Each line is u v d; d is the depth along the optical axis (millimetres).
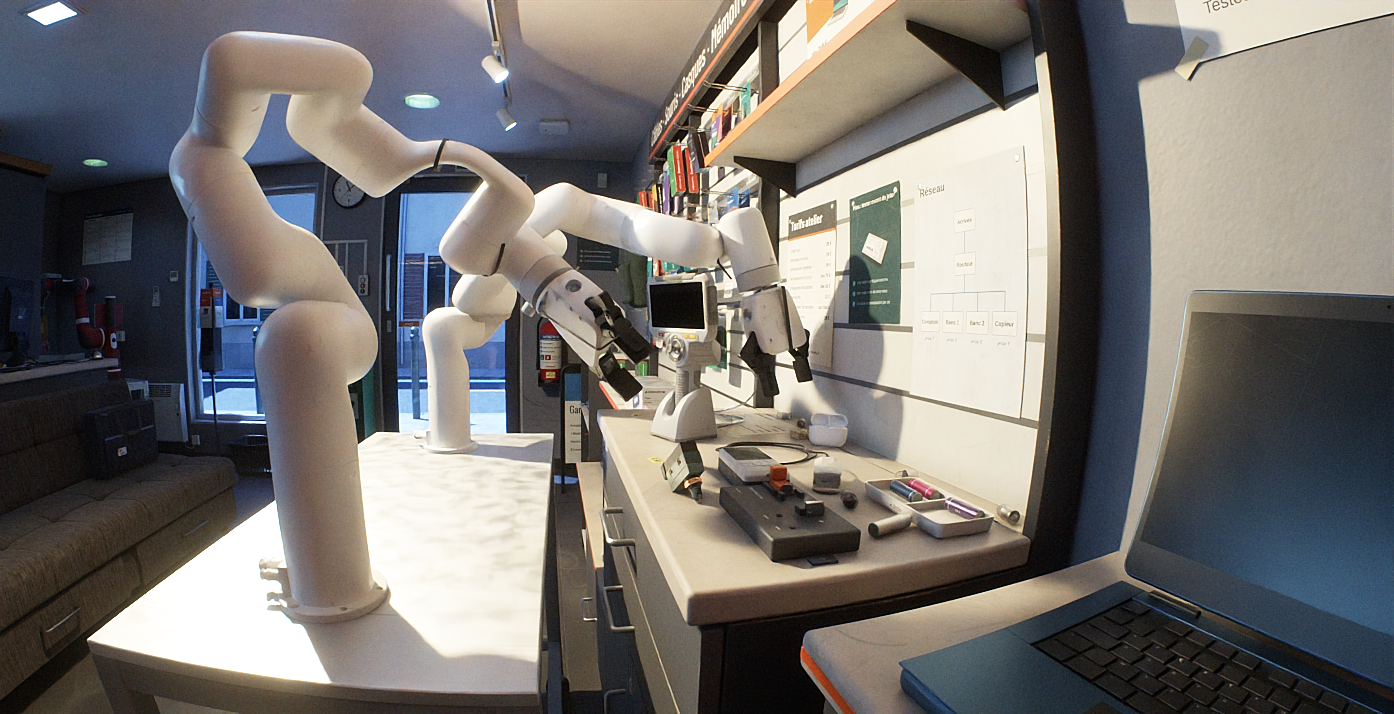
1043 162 479
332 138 532
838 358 941
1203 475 273
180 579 465
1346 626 147
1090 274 441
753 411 1181
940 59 563
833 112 786
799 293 1090
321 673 377
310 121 507
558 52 2060
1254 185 276
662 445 849
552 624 1415
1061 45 412
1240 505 241
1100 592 308
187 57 1533
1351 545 159
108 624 343
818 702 419
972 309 606
